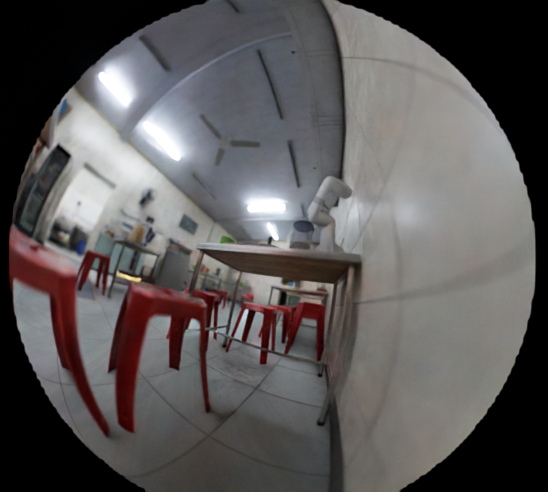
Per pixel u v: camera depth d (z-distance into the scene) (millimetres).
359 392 258
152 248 3448
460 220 78
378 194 351
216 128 2058
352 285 513
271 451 214
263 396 533
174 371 523
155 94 1059
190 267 4941
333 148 991
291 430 319
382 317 276
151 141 2177
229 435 257
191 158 2816
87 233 2546
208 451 168
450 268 97
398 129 167
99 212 3039
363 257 513
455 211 85
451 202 89
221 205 4778
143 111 1301
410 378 115
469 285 64
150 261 3413
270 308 1119
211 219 5751
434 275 127
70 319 104
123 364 202
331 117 733
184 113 1669
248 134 2175
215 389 503
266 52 744
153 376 410
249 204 4483
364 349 334
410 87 70
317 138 939
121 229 2497
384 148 257
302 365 988
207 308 1007
